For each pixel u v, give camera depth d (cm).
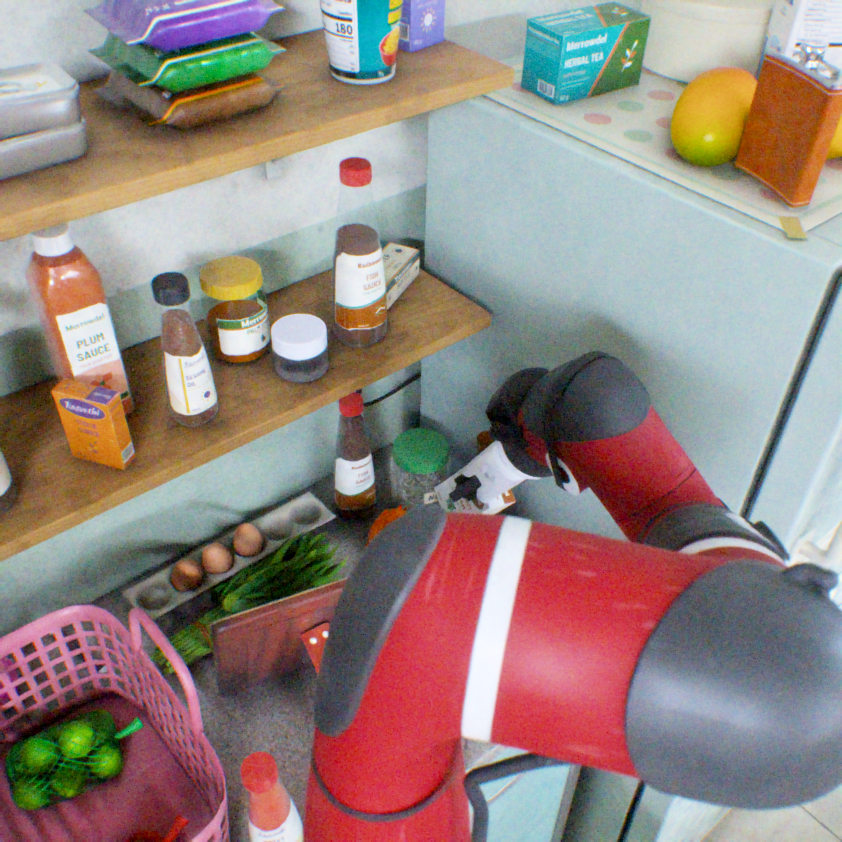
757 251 83.1
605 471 76.6
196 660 116.7
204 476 125.1
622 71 105.3
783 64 82.3
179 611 122.4
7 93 69.8
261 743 108.3
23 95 69.6
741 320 87.6
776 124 84.7
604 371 75.7
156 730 108.3
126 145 76.1
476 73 90.8
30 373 98.9
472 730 39.2
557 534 40.5
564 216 99.9
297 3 96.5
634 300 97.2
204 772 105.4
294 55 93.1
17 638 99.7
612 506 78.0
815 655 35.6
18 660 101.2
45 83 71.5
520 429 84.5
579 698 36.7
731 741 35.2
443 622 37.8
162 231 100.2
